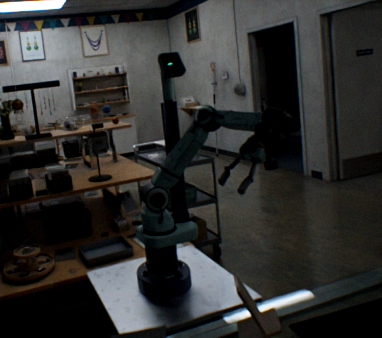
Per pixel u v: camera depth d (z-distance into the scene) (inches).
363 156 181.99
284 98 348.93
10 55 283.34
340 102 176.07
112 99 307.53
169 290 42.83
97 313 50.52
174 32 308.38
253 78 224.74
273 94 350.80
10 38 283.04
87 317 97.49
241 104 237.19
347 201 153.52
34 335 92.85
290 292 97.57
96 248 92.94
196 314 39.52
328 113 177.02
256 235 132.79
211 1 252.33
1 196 92.87
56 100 295.56
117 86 302.32
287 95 344.80
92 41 299.77
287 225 137.84
